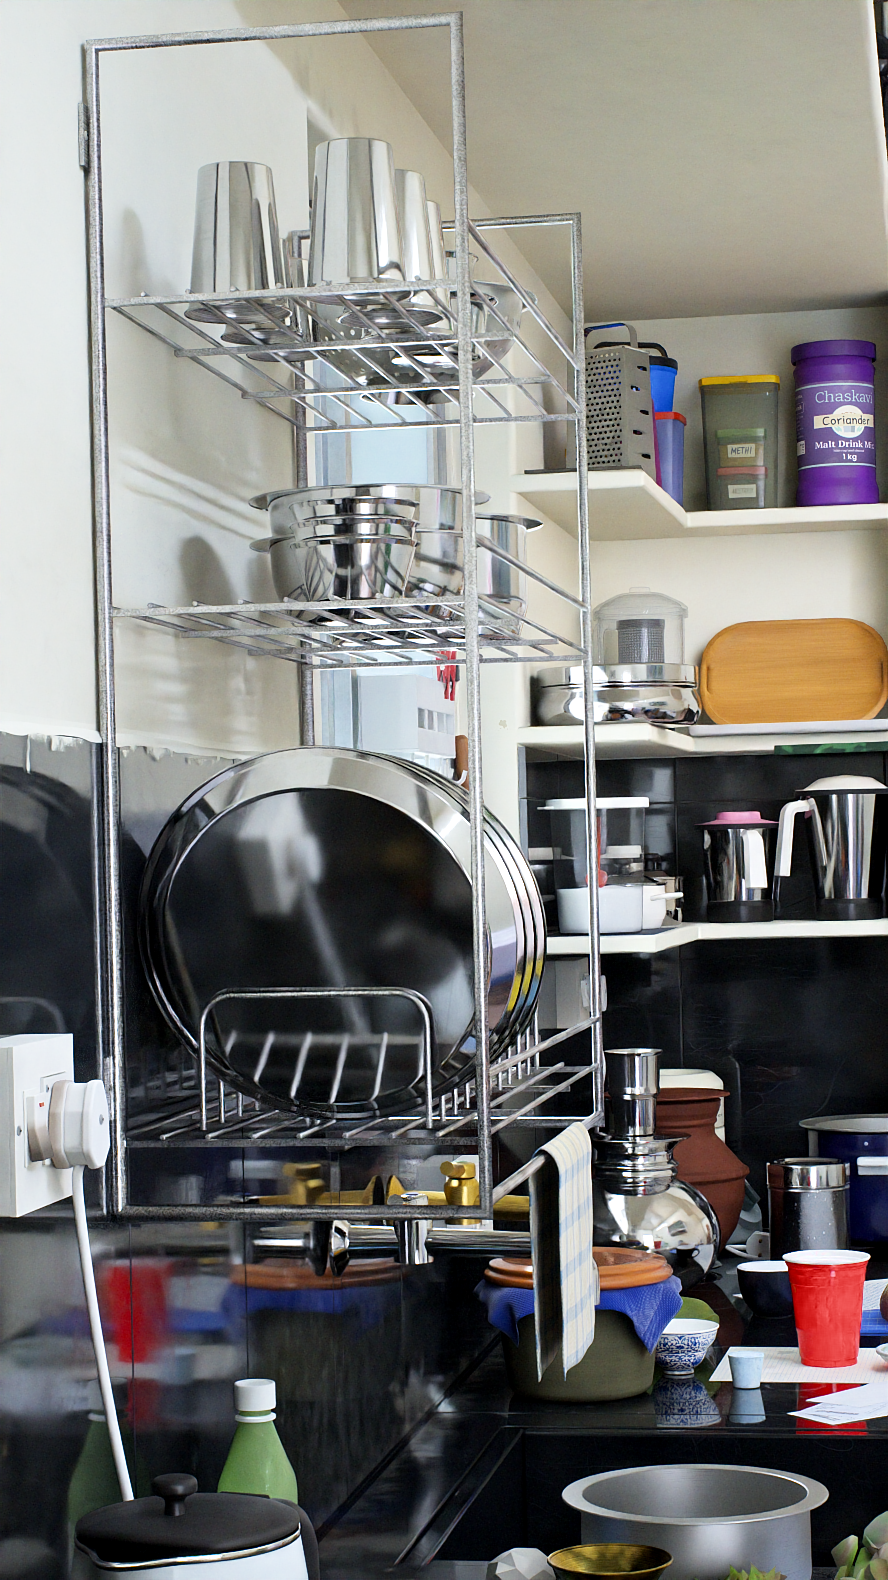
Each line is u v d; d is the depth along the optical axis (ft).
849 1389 9.827
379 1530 7.963
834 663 13.926
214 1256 6.891
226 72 7.387
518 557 7.448
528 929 6.300
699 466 14.160
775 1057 14.045
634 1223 11.587
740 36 9.285
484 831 6.092
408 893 6.090
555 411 13.537
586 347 14.265
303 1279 7.813
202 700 6.972
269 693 7.660
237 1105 6.535
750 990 14.070
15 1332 5.431
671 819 14.148
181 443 6.847
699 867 14.122
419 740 10.291
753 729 13.545
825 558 14.047
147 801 6.426
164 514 6.679
